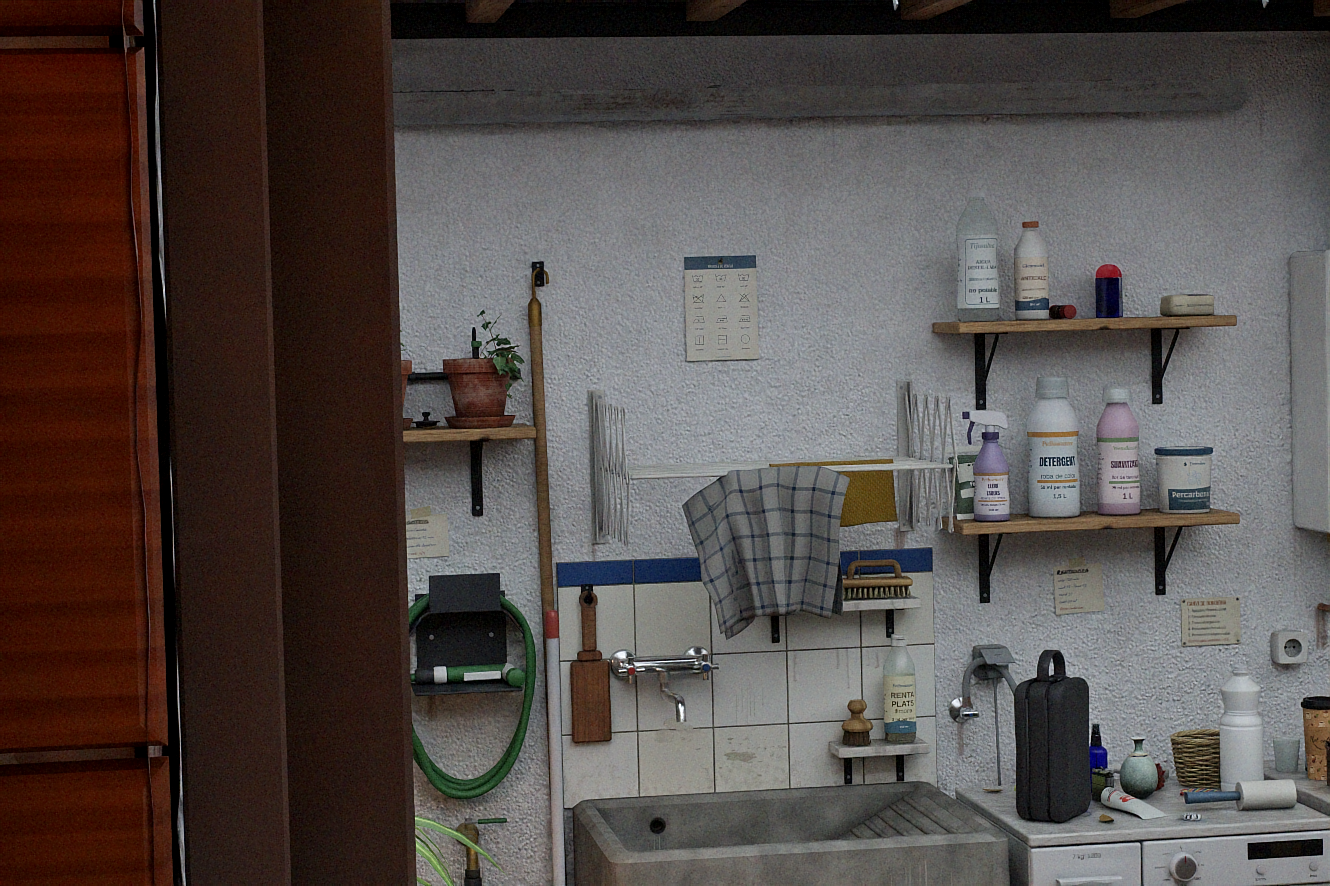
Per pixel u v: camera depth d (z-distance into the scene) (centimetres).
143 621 34.8
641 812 531.8
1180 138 549.9
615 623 533.9
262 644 37.9
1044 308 530.4
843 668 542.0
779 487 497.7
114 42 36.5
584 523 533.1
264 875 38.1
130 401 34.6
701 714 537.6
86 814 34.7
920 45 539.9
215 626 37.8
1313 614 559.1
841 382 540.4
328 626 42.6
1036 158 545.0
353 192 42.3
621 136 530.9
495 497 529.9
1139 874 494.2
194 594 37.8
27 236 34.3
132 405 34.6
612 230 531.4
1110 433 534.7
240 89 37.6
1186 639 554.4
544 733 533.6
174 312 37.5
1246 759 520.2
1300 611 558.6
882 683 543.4
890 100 526.2
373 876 42.9
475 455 528.2
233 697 37.9
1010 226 544.7
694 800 533.9
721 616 495.5
